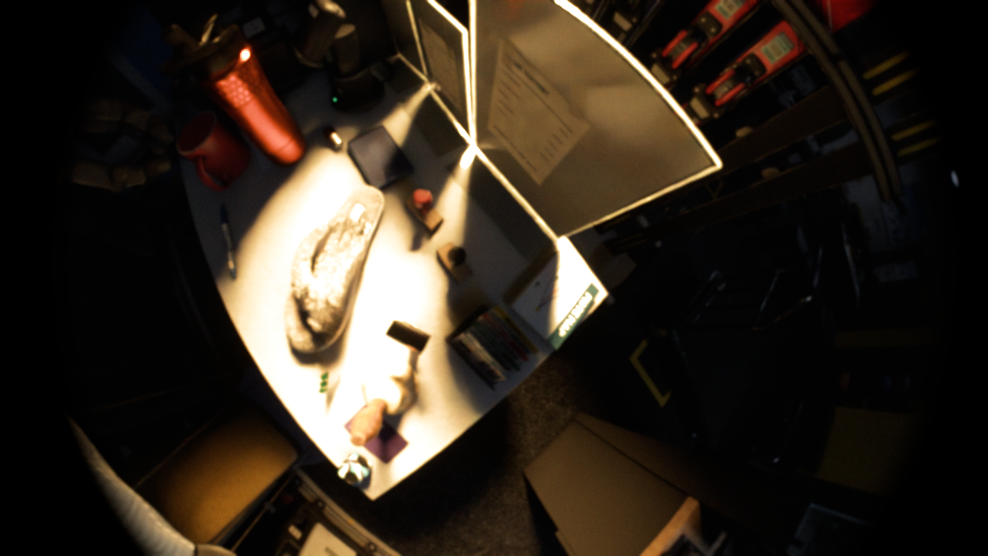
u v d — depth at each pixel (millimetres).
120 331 514
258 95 188
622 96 126
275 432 646
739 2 245
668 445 681
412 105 392
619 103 132
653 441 741
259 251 285
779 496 287
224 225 264
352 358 299
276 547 537
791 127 322
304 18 196
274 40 231
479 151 402
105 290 389
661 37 2529
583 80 139
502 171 384
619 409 1269
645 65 2110
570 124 182
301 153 315
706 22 320
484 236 380
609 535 522
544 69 157
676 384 1409
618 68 113
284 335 277
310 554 515
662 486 568
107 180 88
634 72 107
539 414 1152
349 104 347
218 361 775
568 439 1074
